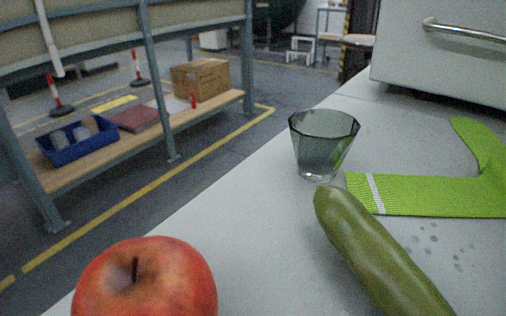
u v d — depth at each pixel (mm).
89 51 1155
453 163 290
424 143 328
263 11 3953
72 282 1003
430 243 200
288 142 336
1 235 1188
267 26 4143
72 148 1356
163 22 1388
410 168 284
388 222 221
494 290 161
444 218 221
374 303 150
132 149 1522
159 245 125
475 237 201
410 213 225
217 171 1626
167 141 1657
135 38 1280
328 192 194
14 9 828
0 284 955
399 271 143
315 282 178
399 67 422
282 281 180
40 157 1436
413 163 292
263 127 2108
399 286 139
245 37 2006
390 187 255
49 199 1154
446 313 123
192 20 1537
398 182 261
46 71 1033
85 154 1428
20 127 2258
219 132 2052
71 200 1421
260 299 169
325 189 200
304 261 193
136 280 114
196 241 210
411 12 373
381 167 287
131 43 1310
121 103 2608
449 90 392
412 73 414
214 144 1898
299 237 211
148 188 1502
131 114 1782
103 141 1488
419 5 362
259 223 224
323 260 193
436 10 352
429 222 219
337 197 187
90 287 105
